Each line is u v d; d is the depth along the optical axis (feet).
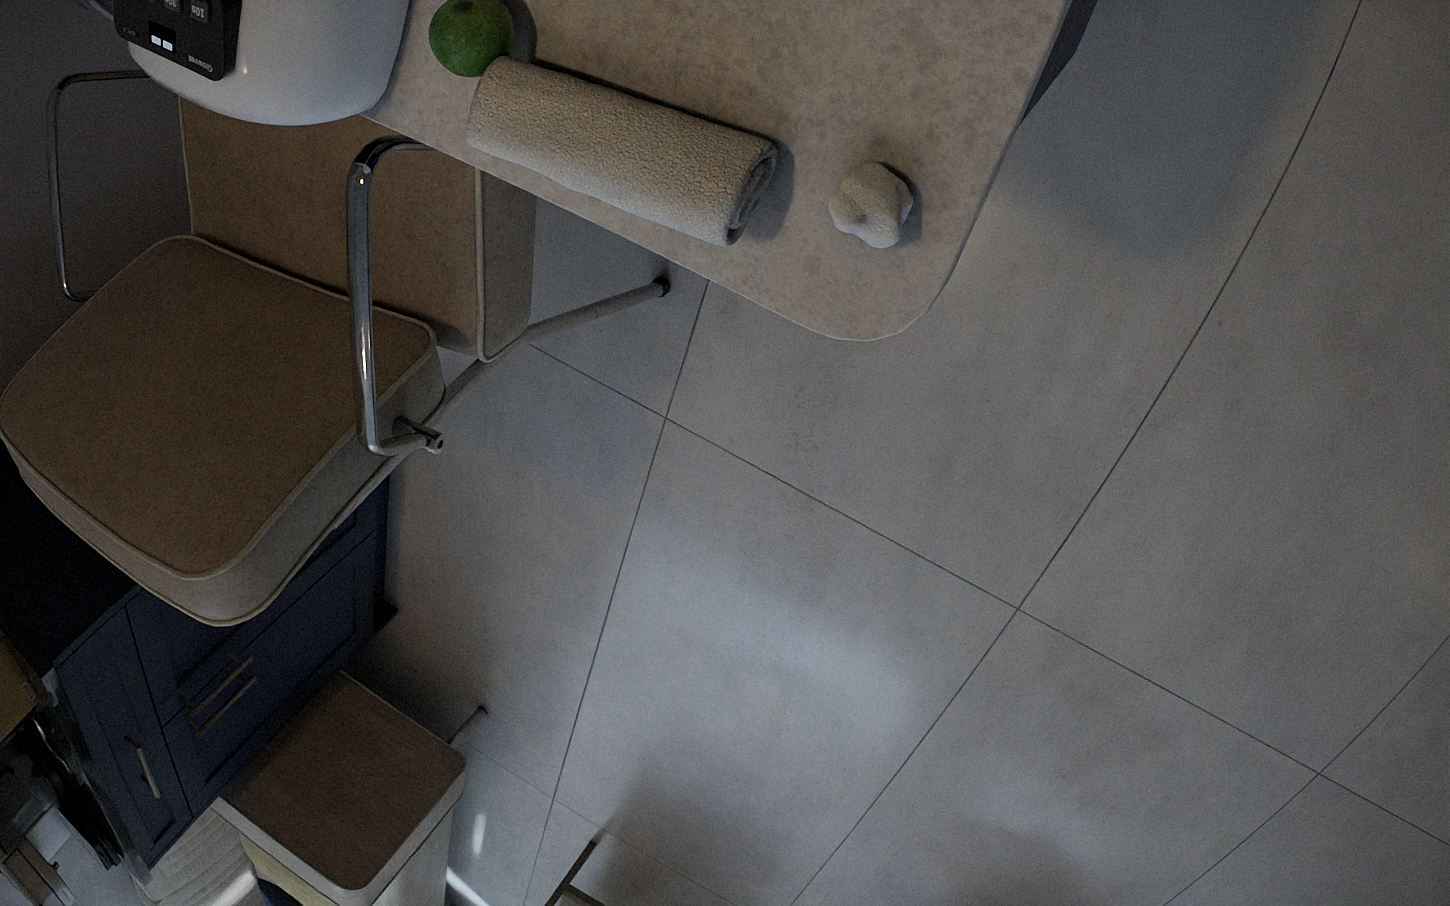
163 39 1.467
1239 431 3.889
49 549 4.045
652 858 7.572
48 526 4.133
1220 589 4.295
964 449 4.536
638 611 6.063
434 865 7.645
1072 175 3.685
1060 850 5.620
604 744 6.981
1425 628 3.849
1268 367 3.693
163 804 5.095
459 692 7.482
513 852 8.597
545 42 1.544
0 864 4.187
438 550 6.640
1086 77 3.456
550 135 1.458
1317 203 3.265
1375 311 3.345
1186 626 4.475
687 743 6.553
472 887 9.507
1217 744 4.730
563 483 5.769
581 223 4.793
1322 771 4.505
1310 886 4.921
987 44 1.263
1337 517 3.846
